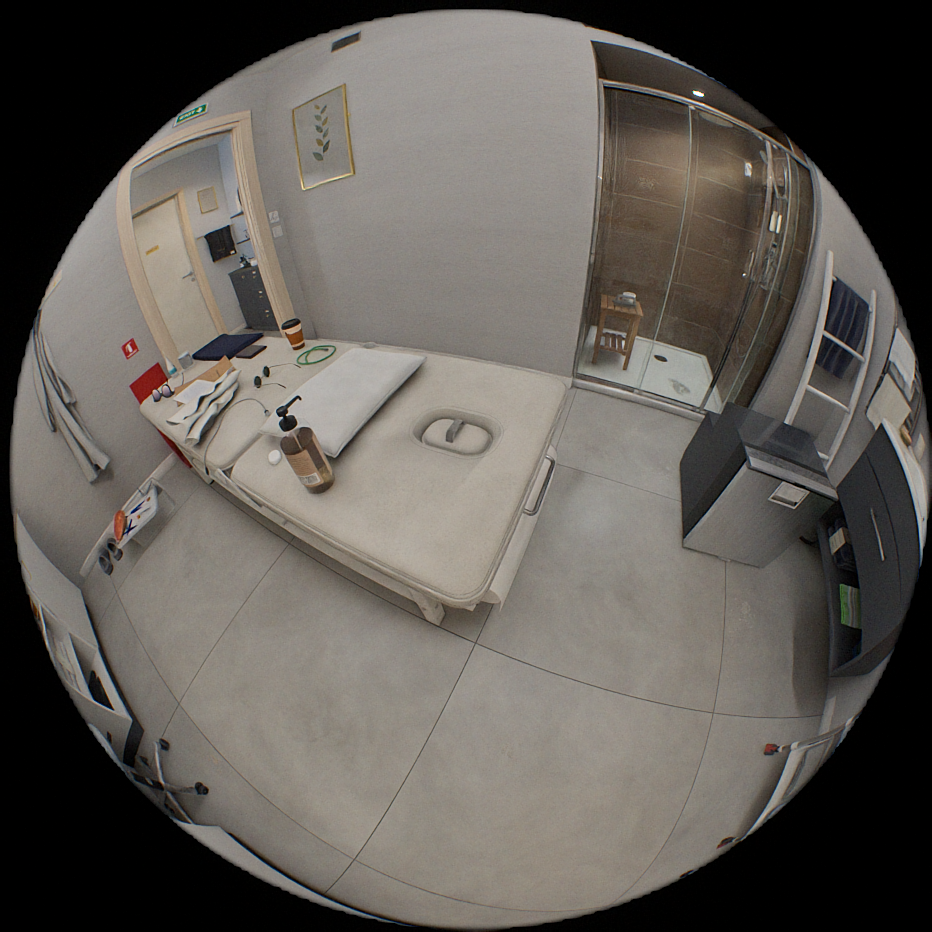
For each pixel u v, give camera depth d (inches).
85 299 26.57
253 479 26.19
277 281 76.88
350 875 14.53
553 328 66.37
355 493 24.29
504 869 16.89
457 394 32.60
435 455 26.66
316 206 62.79
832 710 16.13
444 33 19.38
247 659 35.14
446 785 25.69
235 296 120.19
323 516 23.15
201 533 50.16
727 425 37.87
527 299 63.97
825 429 44.98
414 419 30.10
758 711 24.91
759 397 53.75
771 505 31.42
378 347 42.77
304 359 41.59
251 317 118.97
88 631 25.84
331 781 25.02
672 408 67.23
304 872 12.75
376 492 24.23
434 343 83.26
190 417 28.69
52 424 26.25
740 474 31.63
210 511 53.92
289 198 62.42
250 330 129.32
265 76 24.74
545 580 43.61
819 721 17.71
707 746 24.12
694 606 38.15
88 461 37.19
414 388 33.83
